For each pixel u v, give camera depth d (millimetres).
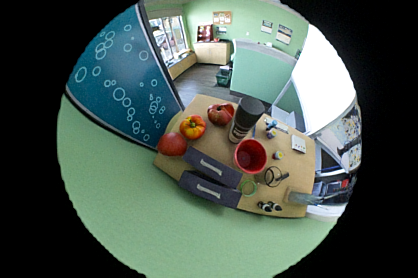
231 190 181
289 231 89
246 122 185
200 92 1810
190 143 357
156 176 252
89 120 152
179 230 82
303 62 363
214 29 1417
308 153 280
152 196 137
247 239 89
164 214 105
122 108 325
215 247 64
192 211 157
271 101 1364
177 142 280
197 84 1959
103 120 233
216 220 150
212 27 1345
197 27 1423
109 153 151
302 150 280
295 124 853
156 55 352
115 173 111
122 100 306
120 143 292
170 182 272
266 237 89
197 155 222
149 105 504
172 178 326
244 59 937
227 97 1684
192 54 2118
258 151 256
